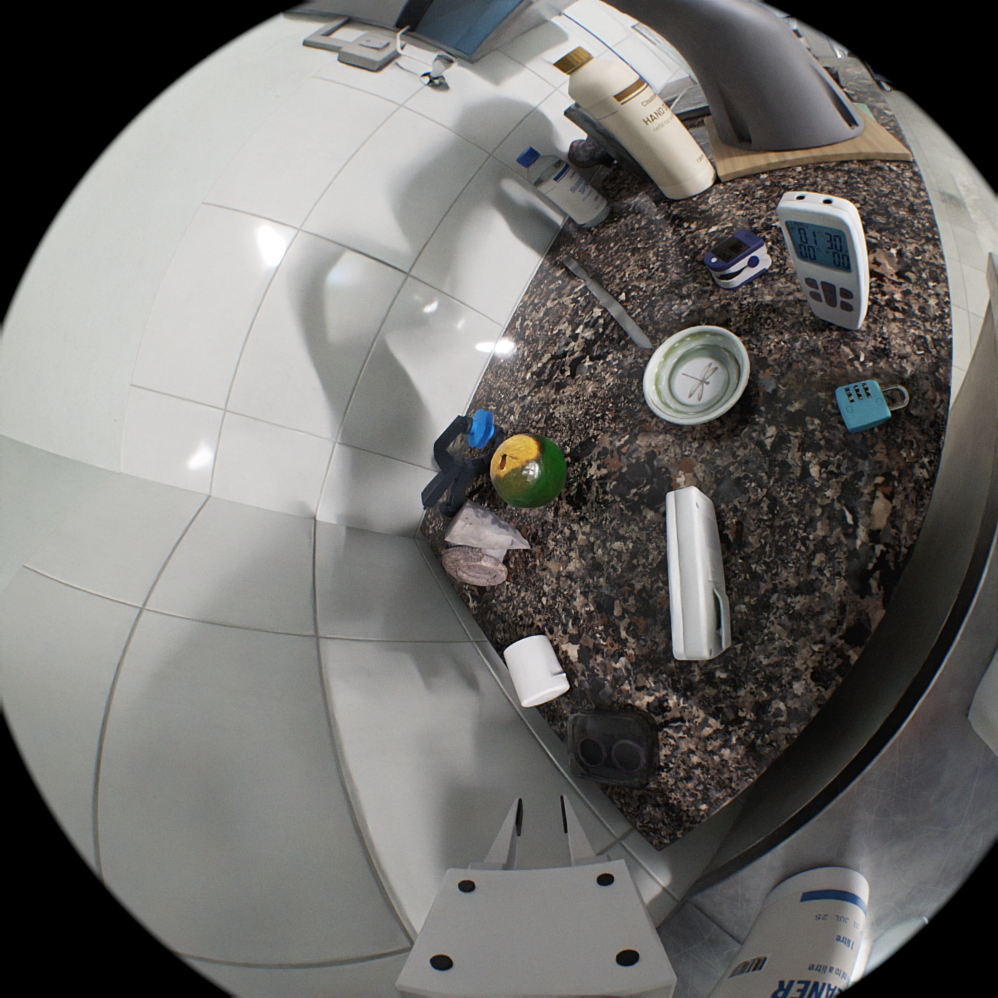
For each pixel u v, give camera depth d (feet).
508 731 0.970
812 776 0.523
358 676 0.895
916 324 0.326
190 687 0.479
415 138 0.911
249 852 0.250
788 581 0.567
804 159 0.429
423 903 0.342
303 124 0.543
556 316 1.398
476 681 1.145
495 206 1.361
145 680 0.378
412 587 1.547
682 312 0.880
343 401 1.490
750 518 0.660
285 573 1.128
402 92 0.660
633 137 0.656
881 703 0.434
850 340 0.482
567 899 0.189
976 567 0.244
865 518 0.455
